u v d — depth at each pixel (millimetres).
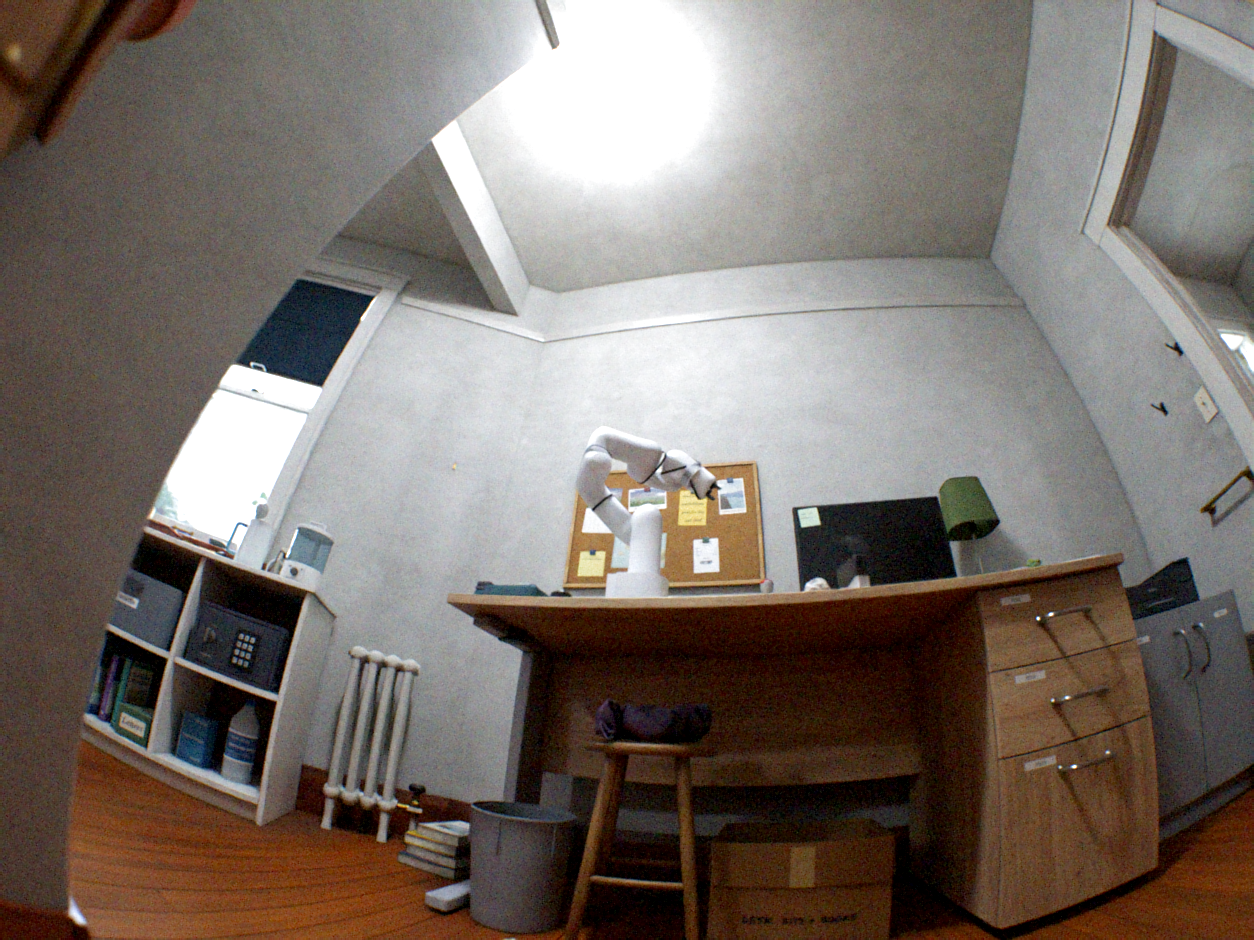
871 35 1396
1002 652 716
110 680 833
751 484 1795
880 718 1098
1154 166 1323
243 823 792
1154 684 647
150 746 779
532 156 2101
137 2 79
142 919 222
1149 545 1158
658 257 2599
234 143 327
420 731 1461
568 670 1393
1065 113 1160
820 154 1957
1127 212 1065
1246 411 637
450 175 1904
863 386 1939
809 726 1142
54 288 175
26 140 105
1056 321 1708
